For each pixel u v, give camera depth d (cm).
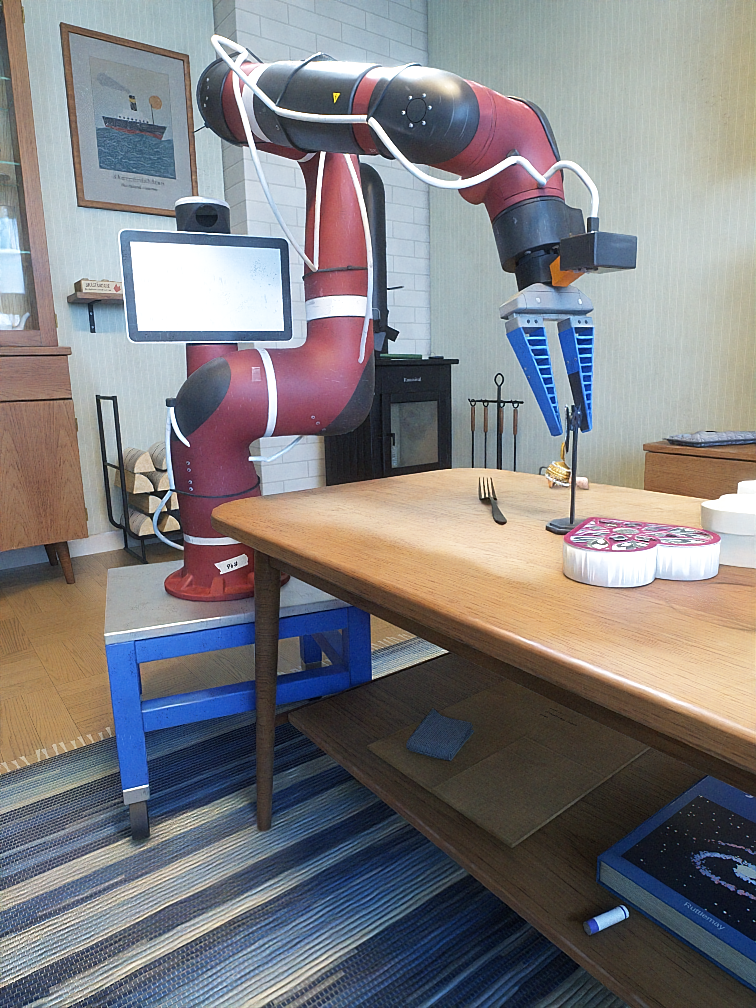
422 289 312.2
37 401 201.3
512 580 56.4
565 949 55.0
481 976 74.0
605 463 250.0
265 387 94.2
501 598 52.1
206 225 104.7
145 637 91.9
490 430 296.0
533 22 248.6
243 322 103.0
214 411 94.1
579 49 234.8
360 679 105.7
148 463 236.5
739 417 207.9
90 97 233.1
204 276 99.5
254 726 128.1
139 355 258.0
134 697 92.8
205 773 113.3
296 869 90.9
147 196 249.7
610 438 246.8
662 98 213.4
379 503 90.2
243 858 93.1
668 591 52.7
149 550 260.4
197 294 99.6
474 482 104.8
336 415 100.3
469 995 71.7
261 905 84.8
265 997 72.1
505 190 70.5
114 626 92.6
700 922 53.0
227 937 80.0
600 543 56.1
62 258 236.8
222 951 78.0
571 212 72.9
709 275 209.3
